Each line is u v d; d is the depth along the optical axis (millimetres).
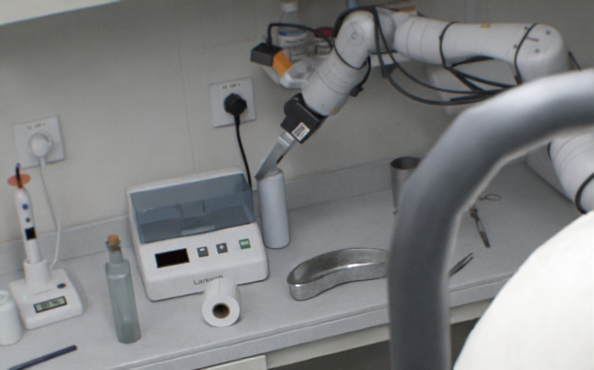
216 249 2134
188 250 2128
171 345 1995
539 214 2312
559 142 1654
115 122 2216
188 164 2305
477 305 2135
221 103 2254
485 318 511
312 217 2366
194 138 2284
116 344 2010
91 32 2119
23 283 2144
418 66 2367
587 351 451
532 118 394
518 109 394
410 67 2362
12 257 2250
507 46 1756
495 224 2288
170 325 2051
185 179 2196
